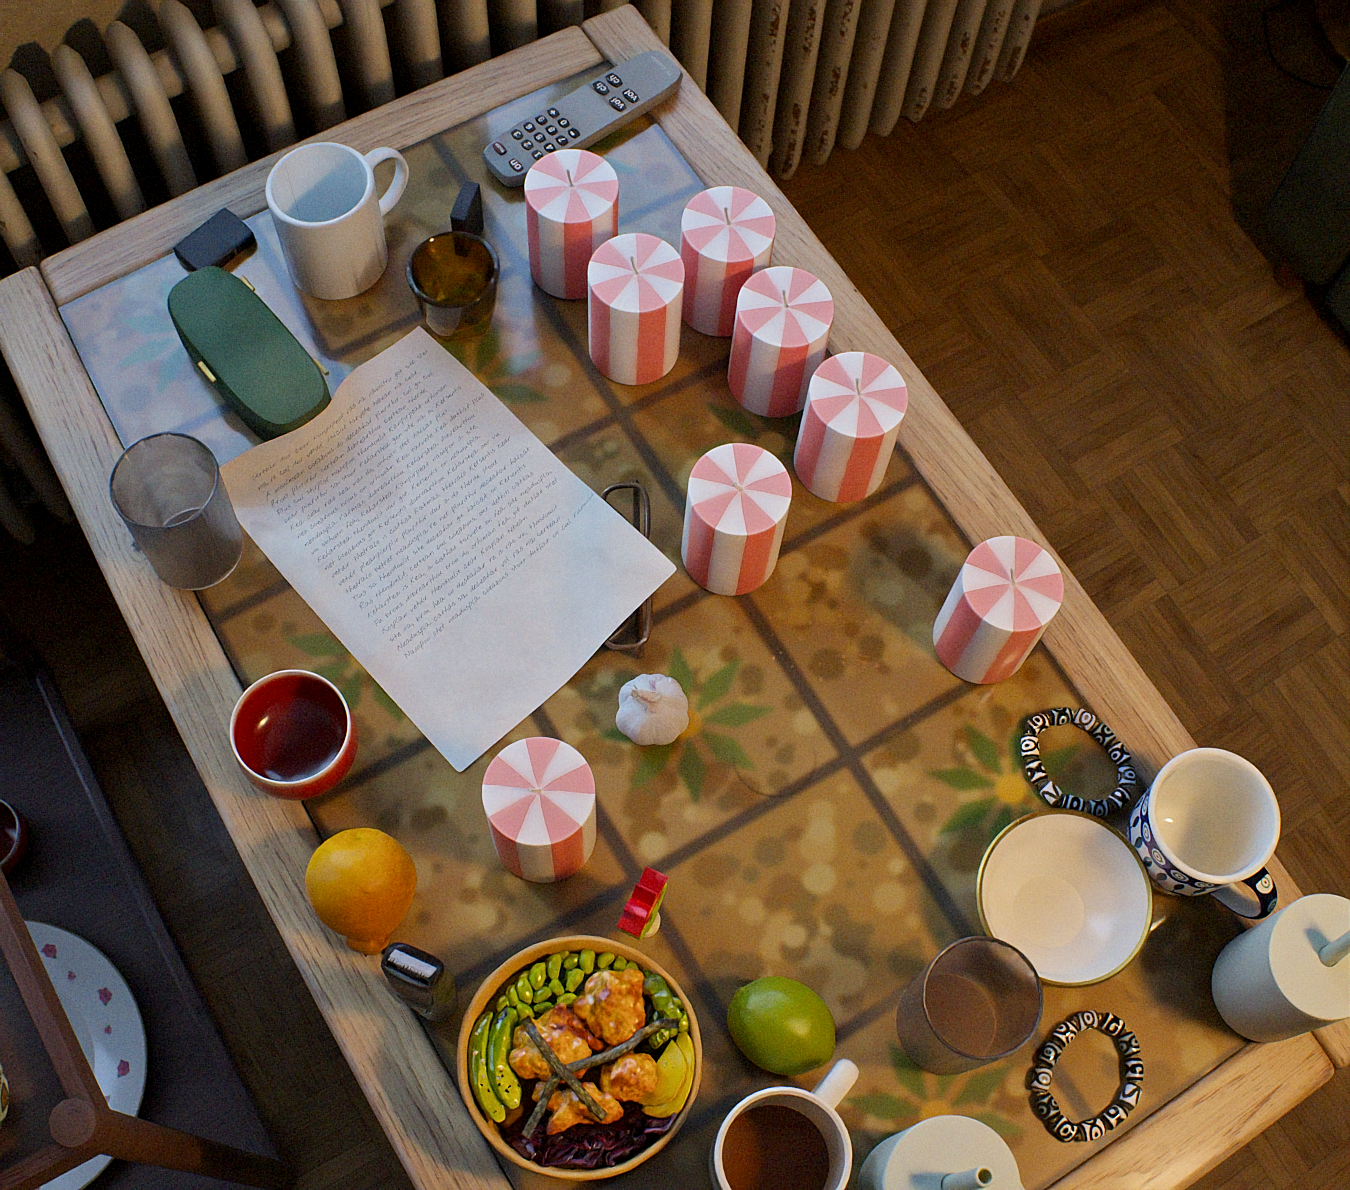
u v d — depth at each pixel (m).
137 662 1.773
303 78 1.349
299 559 1.113
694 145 1.279
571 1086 0.903
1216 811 1.034
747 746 1.072
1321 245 1.886
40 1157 0.871
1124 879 1.010
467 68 1.422
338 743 1.048
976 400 1.961
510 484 1.144
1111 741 1.072
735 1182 0.924
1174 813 1.053
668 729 1.039
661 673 1.091
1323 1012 0.890
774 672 1.094
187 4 1.347
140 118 1.273
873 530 1.142
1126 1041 0.987
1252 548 1.893
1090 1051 0.995
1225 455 1.945
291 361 1.128
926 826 1.054
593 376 1.185
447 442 1.156
